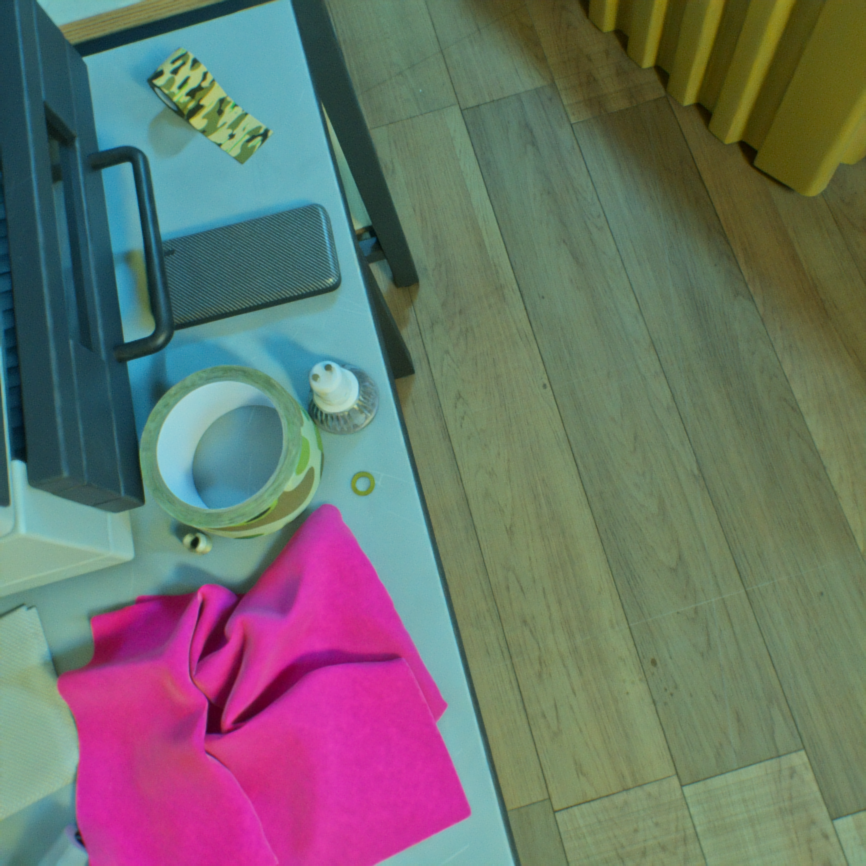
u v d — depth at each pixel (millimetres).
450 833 487
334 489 555
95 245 549
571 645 1273
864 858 1157
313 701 489
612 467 1352
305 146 638
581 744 1230
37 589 550
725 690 1236
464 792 491
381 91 1609
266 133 644
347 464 559
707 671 1246
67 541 461
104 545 501
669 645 1261
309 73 660
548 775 1221
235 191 631
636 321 1424
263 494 502
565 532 1326
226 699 505
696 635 1264
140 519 559
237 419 575
